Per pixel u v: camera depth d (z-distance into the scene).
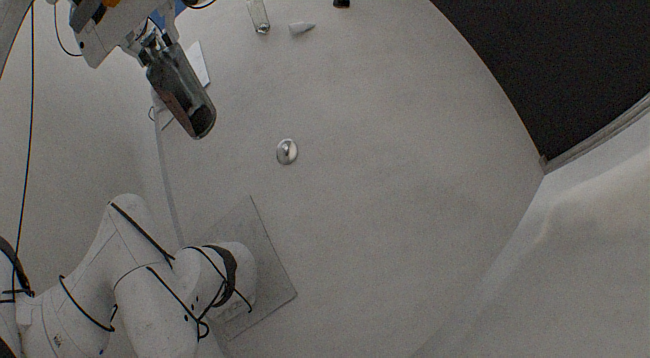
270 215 0.582
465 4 0.624
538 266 0.446
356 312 0.519
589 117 0.332
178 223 0.582
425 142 0.620
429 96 0.656
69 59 0.268
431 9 0.760
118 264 0.171
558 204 0.532
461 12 0.663
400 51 0.700
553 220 0.510
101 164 0.413
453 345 0.525
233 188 0.601
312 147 0.623
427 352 0.594
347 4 0.753
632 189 0.166
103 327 0.134
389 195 0.587
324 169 0.608
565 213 0.460
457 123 0.633
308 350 0.496
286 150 0.595
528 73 0.518
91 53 0.115
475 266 0.531
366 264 0.547
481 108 0.646
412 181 0.594
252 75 0.691
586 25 0.229
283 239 0.566
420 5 0.764
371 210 0.579
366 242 0.560
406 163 0.606
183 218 0.582
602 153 0.372
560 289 0.303
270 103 0.662
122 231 0.191
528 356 0.265
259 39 0.732
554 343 0.222
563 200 0.512
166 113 0.666
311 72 0.684
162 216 0.687
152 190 0.680
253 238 0.558
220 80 0.695
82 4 0.052
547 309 0.306
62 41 0.216
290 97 0.664
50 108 0.188
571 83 0.363
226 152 0.628
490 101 0.653
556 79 0.416
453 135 0.624
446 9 0.722
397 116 0.640
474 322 0.534
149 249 0.217
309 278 0.542
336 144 0.624
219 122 0.654
